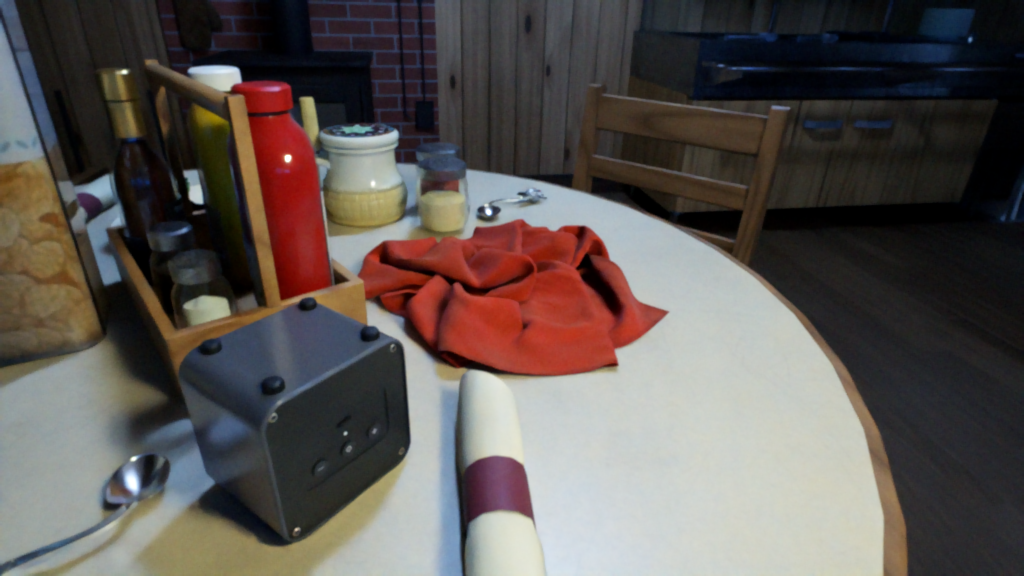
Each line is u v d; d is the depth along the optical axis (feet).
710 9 9.983
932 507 4.299
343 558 0.957
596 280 1.902
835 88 8.270
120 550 0.961
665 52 8.718
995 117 9.028
